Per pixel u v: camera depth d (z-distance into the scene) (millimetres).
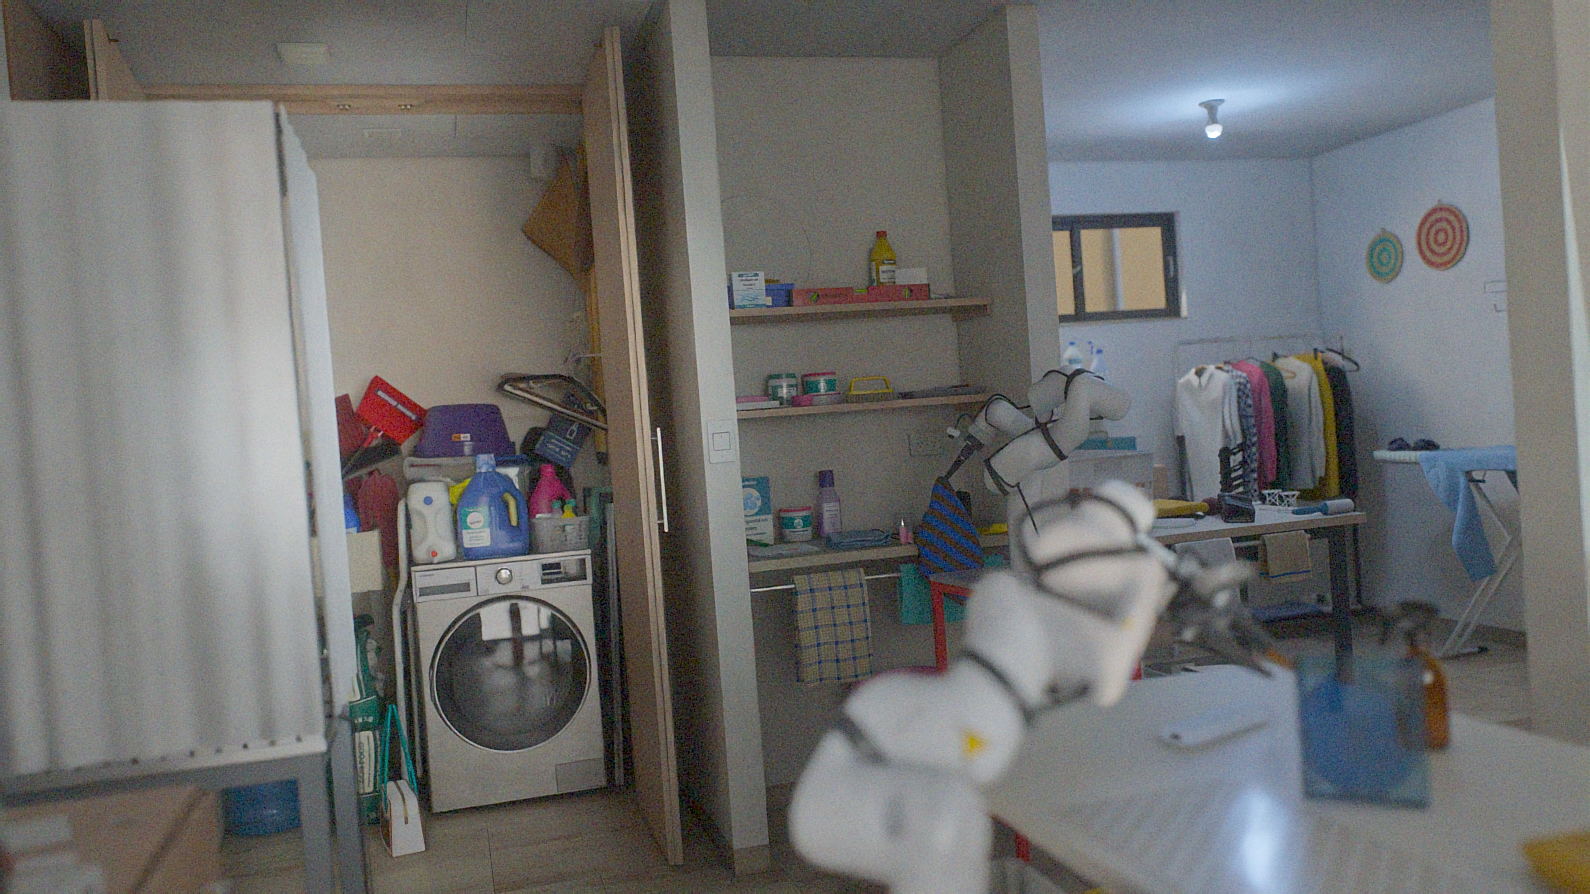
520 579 4223
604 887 3413
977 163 3898
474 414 4479
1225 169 6364
